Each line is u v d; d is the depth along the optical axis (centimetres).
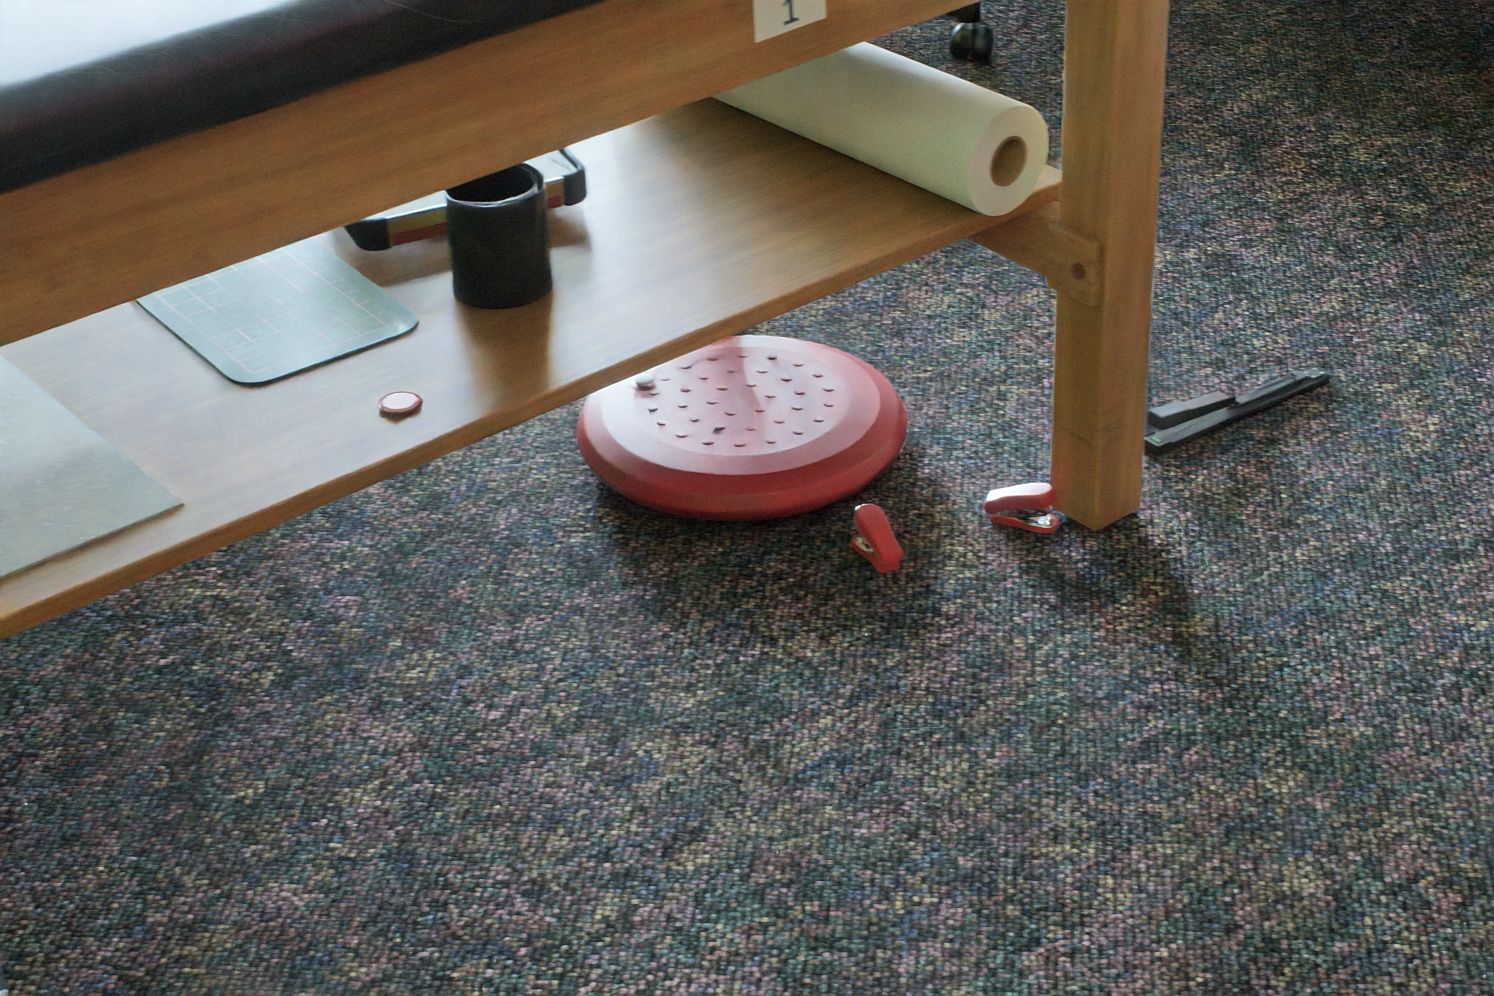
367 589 246.1
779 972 199.5
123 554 191.7
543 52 184.9
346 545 252.7
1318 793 215.6
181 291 226.7
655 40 191.0
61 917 207.7
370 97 176.9
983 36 345.5
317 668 235.5
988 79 344.0
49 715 230.8
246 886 210.1
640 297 223.5
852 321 288.1
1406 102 333.2
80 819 218.1
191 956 203.2
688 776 220.3
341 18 168.5
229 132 170.9
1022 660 232.9
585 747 224.2
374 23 169.8
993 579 244.0
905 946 201.5
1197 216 307.4
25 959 203.6
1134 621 237.5
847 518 253.9
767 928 203.8
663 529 253.3
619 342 216.8
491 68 182.5
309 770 222.8
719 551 249.6
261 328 220.4
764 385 264.9
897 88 235.8
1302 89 337.8
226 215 173.3
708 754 222.8
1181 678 229.8
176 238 171.6
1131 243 235.2
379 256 231.8
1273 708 225.7
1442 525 249.3
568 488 260.3
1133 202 233.0
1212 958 199.2
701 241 232.2
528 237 220.1
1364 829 211.5
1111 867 208.6
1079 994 196.3
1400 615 236.9
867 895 206.7
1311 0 363.7
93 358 217.4
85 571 189.9
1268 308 287.5
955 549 248.6
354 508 258.4
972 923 203.5
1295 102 334.4
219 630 241.1
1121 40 223.2
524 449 267.0
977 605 240.5
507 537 253.0
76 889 210.5
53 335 221.2
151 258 171.0
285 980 200.5
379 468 201.9
